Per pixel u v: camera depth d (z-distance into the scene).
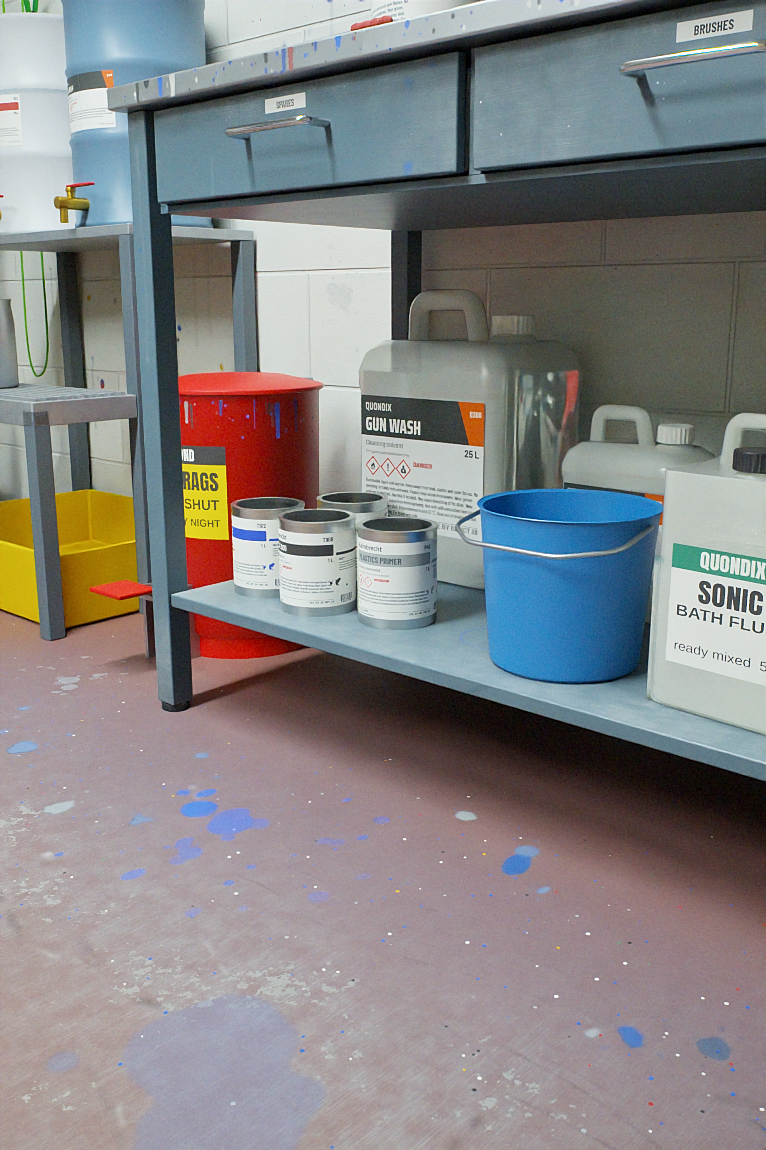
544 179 1.099
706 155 0.972
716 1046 0.915
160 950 1.054
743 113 0.926
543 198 1.297
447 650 1.358
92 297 2.673
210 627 1.906
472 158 1.142
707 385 1.636
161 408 1.560
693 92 0.952
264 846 1.258
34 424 1.931
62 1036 0.929
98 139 2.069
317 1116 0.837
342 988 0.995
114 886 1.171
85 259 2.665
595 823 1.311
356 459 2.161
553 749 1.530
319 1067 0.891
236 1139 0.814
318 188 1.324
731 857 1.229
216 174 1.388
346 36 1.170
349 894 1.155
